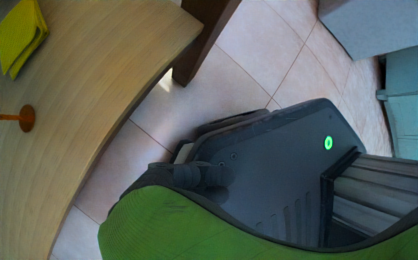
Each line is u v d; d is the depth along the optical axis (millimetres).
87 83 116
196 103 408
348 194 159
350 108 593
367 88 664
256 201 172
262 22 461
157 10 130
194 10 131
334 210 186
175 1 389
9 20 64
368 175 151
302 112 189
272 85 466
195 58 221
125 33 124
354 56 570
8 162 86
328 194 195
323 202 198
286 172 182
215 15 122
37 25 76
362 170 169
